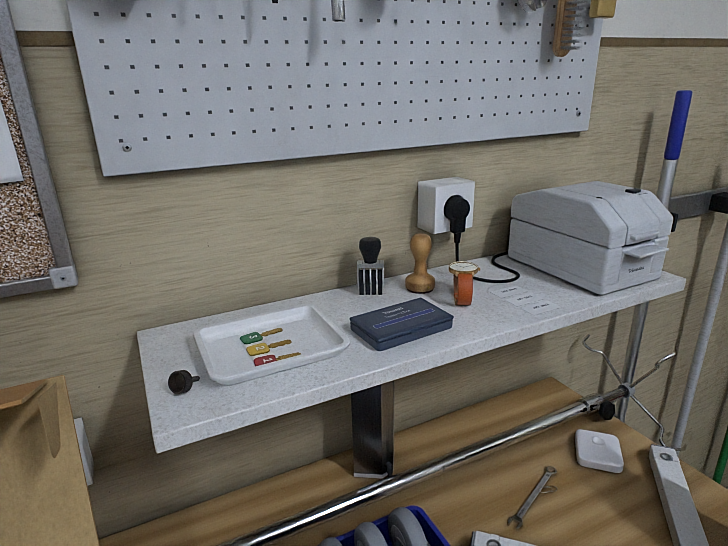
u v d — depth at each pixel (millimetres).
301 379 524
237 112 593
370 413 746
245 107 596
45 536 396
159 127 561
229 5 554
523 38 739
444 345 582
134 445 687
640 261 702
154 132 561
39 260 554
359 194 718
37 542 394
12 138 508
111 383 645
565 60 787
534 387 1008
